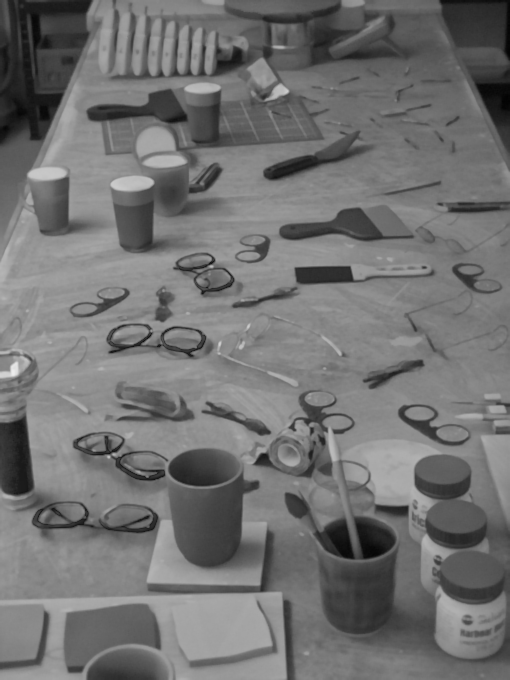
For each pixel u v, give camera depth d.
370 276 2.239
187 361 1.999
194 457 1.550
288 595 1.506
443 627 1.400
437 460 1.576
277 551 1.578
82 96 3.175
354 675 1.387
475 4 5.944
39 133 5.822
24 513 1.660
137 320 2.123
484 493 1.674
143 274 2.276
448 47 3.473
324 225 2.414
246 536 1.585
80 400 1.904
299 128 2.922
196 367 1.981
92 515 1.653
